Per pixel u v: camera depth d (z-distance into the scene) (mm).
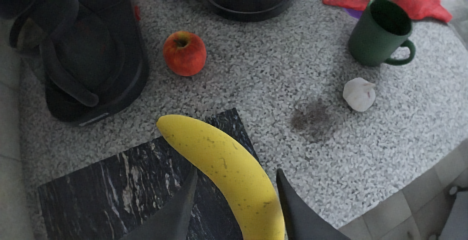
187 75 351
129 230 295
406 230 1092
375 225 1112
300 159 331
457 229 893
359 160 329
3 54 338
